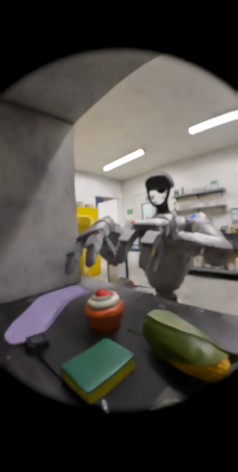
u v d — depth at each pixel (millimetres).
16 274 441
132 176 4884
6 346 236
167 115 2141
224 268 2927
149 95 1754
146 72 1410
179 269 586
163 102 1876
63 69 341
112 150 3162
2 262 416
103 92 445
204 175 3458
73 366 175
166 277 609
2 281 413
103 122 2253
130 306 386
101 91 441
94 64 339
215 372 139
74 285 562
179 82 1531
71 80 386
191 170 3660
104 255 610
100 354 196
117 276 2670
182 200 3865
